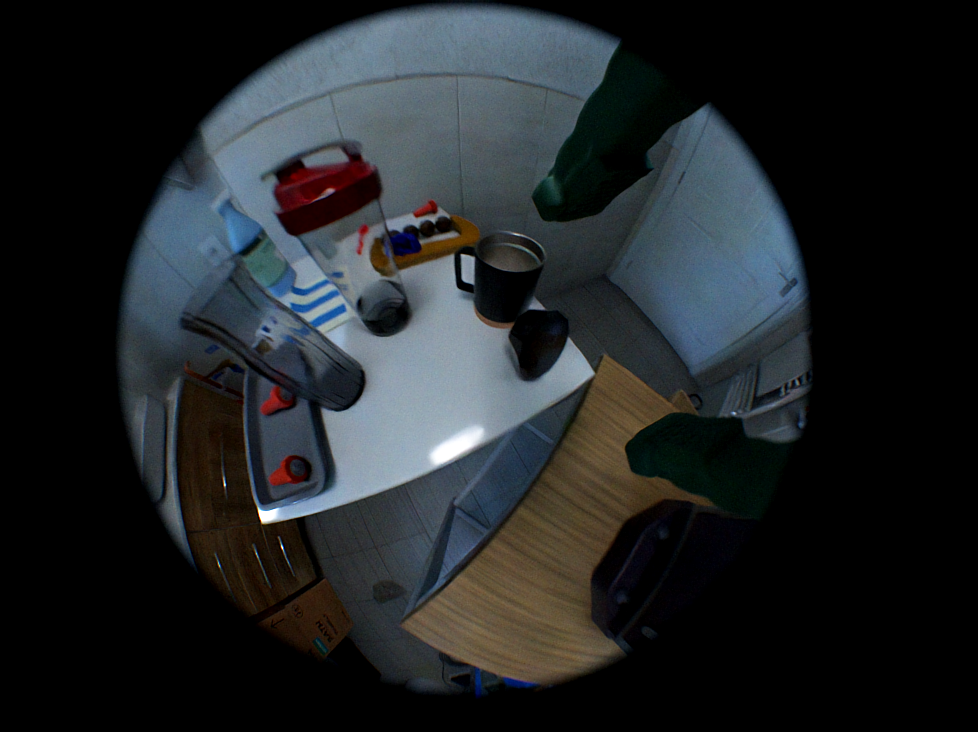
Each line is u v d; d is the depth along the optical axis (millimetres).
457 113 322
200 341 387
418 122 314
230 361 500
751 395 400
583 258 1189
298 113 176
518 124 385
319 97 170
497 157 468
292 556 483
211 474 366
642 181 726
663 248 972
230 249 303
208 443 417
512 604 136
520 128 398
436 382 252
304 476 178
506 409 233
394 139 330
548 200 60
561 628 104
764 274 371
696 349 984
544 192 59
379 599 542
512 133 408
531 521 194
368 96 217
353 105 221
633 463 57
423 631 113
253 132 148
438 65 199
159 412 239
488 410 234
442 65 201
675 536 111
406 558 681
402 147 356
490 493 848
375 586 582
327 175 94
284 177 89
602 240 1099
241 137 138
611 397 265
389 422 228
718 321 766
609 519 181
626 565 118
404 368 262
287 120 175
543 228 817
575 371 253
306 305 324
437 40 138
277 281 319
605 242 1134
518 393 242
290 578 383
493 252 253
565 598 132
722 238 553
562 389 242
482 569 165
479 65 215
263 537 423
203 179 139
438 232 422
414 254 350
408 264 353
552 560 164
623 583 105
